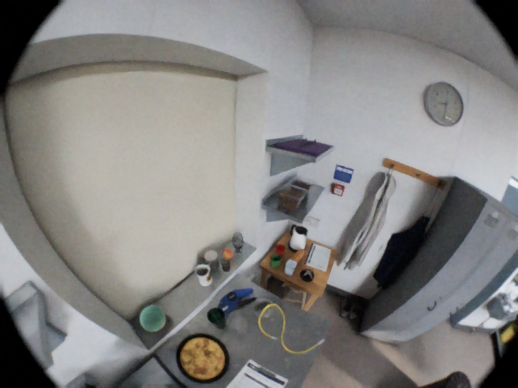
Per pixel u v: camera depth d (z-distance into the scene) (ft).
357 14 1.596
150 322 1.765
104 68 0.750
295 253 4.273
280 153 2.565
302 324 2.342
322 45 2.746
